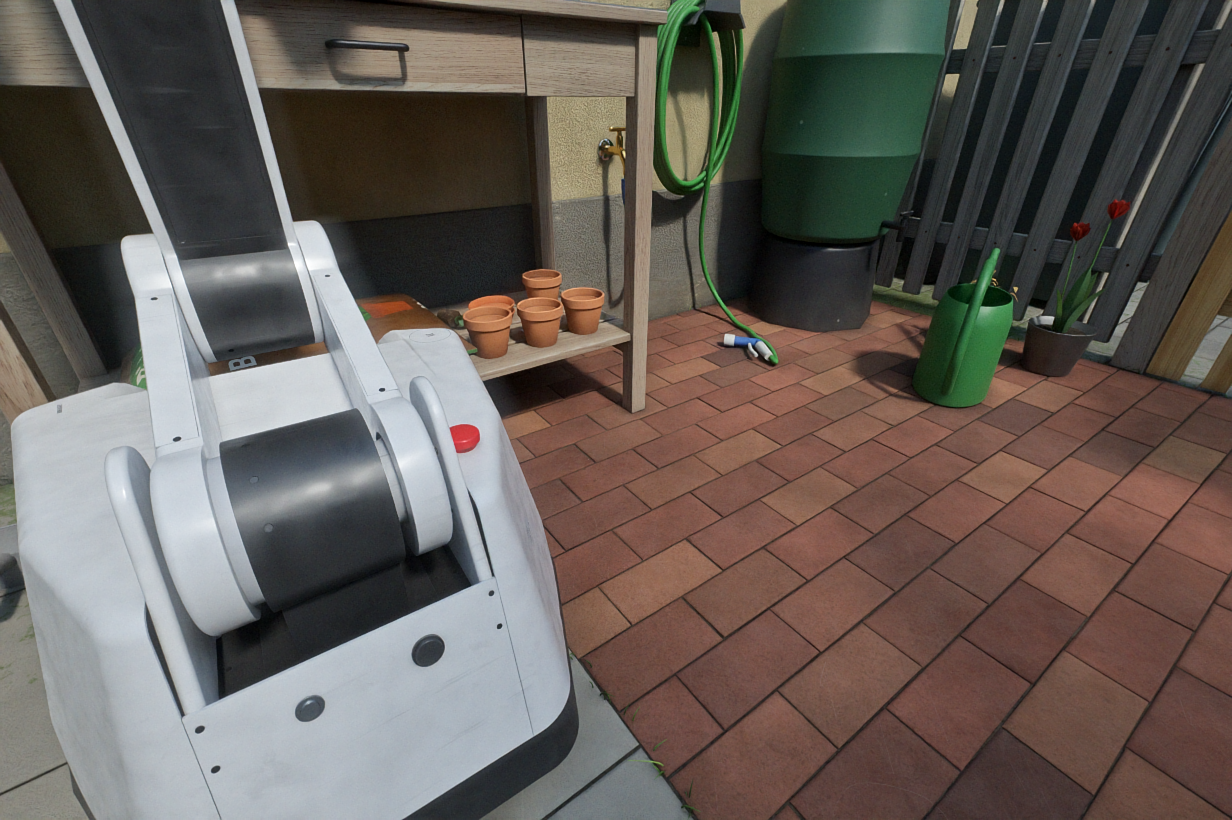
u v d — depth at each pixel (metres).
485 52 0.924
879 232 1.842
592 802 0.659
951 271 2.041
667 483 1.193
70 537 0.500
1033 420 1.438
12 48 0.648
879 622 0.884
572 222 1.713
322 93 1.237
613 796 0.664
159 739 0.435
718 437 1.359
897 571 0.977
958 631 0.873
